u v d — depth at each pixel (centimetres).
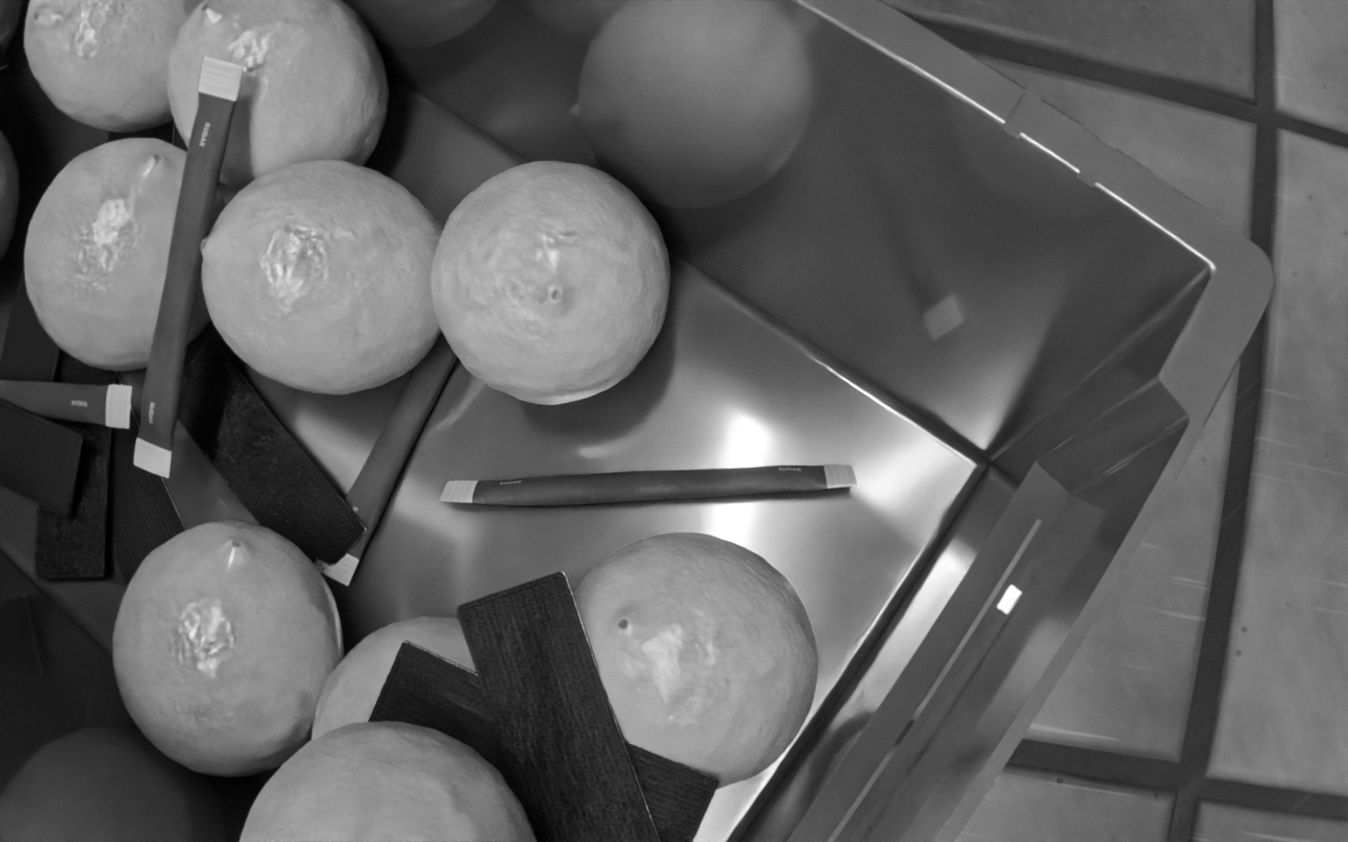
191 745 27.7
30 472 33.4
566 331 28.4
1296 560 32.4
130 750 28.0
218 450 34.2
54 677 28.5
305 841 20.2
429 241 31.1
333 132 31.5
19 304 35.4
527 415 34.2
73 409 33.2
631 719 26.3
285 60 29.9
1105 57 35.9
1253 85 35.4
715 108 24.3
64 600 33.8
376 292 29.6
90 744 26.5
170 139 36.4
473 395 34.4
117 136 36.7
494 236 28.3
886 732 23.5
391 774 21.3
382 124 33.7
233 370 34.1
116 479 34.4
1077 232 19.4
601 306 28.4
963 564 25.4
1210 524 32.9
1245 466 33.3
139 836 24.0
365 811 20.6
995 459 32.1
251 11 29.7
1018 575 23.7
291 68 30.0
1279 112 35.3
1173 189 17.8
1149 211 17.7
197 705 27.0
